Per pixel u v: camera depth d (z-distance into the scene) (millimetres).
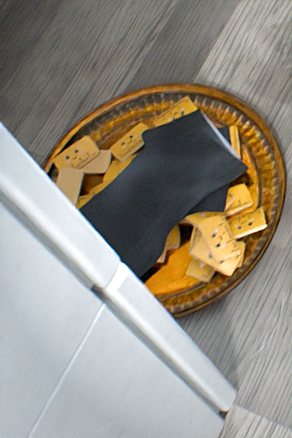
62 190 2221
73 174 2232
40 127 2353
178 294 2075
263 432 1906
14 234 1065
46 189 1094
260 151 2201
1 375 1130
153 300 1437
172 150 2214
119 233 2131
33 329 1161
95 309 1283
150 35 2425
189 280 2088
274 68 2310
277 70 2306
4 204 1052
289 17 2373
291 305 2020
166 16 2445
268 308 2026
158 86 2307
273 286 2047
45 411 1250
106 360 1357
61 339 1228
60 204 1129
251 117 2227
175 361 1596
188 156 2211
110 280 1296
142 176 2169
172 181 2163
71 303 1222
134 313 1395
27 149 2329
